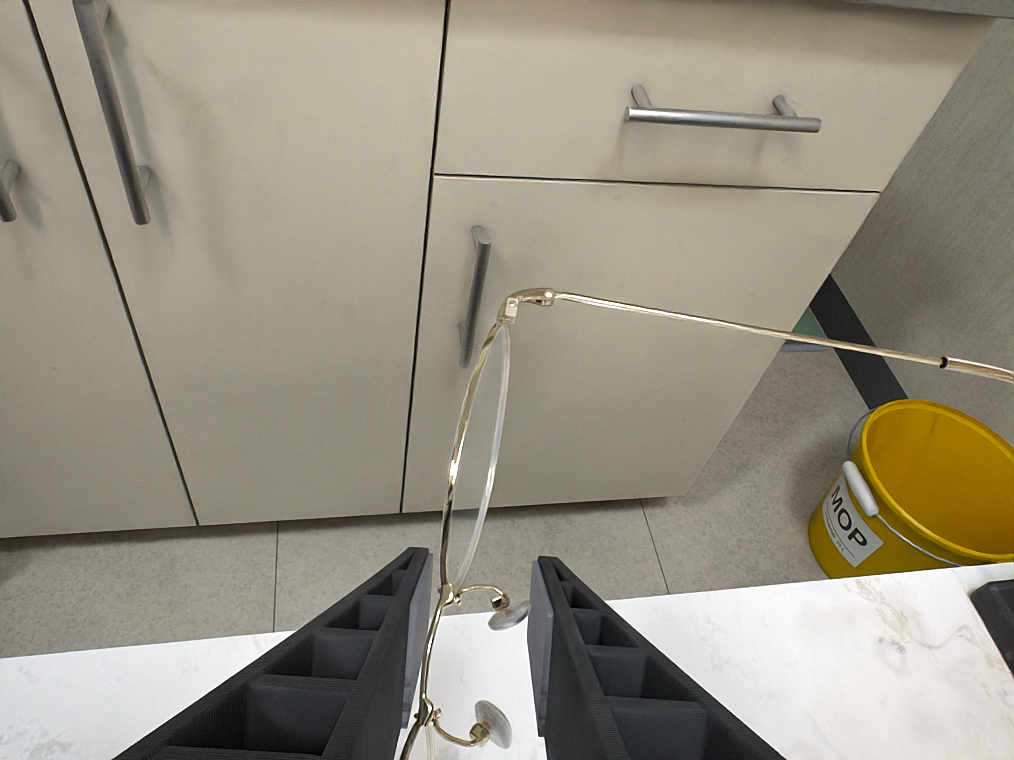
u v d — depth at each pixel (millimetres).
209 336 736
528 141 620
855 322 1537
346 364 800
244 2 500
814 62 605
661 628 231
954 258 1286
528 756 201
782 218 736
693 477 1125
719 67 595
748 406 1455
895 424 1202
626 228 713
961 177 1268
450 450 962
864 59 611
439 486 1027
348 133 588
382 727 81
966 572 263
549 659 107
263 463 918
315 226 653
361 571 1110
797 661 231
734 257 768
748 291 813
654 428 1000
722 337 869
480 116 595
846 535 1151
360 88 561
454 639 219
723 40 578
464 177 640
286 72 542
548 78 579
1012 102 1169
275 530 1131
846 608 246
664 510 1267
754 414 1444
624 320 817
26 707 190
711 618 236
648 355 873
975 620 251
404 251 691
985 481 1176
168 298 690
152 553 1078
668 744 74
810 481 1359
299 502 1002
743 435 1405
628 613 233
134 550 1076
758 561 1231
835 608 246
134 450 857
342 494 1003
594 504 1252
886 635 242
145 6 492
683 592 1173
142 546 1082
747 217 727
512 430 949
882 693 229
